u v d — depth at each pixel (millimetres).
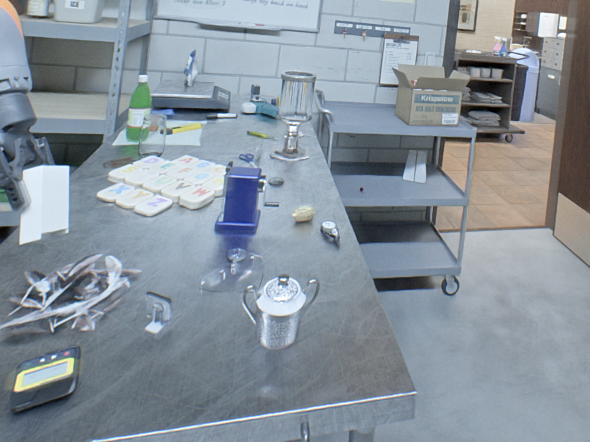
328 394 616
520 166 4194
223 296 788
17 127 646
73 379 571
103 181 1172
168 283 806
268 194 1204
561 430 1513
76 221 971
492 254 2585
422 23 2609
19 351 630
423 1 2606
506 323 2014
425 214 2640
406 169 2334
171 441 543
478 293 2208
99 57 2135
